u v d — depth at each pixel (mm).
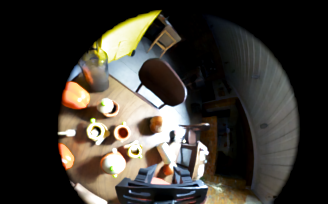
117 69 451
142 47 628
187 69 2549
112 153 109
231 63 1790
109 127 140
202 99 4280
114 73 438
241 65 1115
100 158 102
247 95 1637
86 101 58
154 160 279
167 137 365
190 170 769
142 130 245
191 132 1259
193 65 3510
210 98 3831
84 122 69
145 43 637
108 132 129
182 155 1727
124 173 157
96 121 103
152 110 289
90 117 85
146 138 258
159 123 260
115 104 131
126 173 163
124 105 181
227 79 3478
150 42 725
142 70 250
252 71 759
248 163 1274
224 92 3256
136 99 220
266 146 774
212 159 2252
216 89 3836
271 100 505
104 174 97
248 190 769
